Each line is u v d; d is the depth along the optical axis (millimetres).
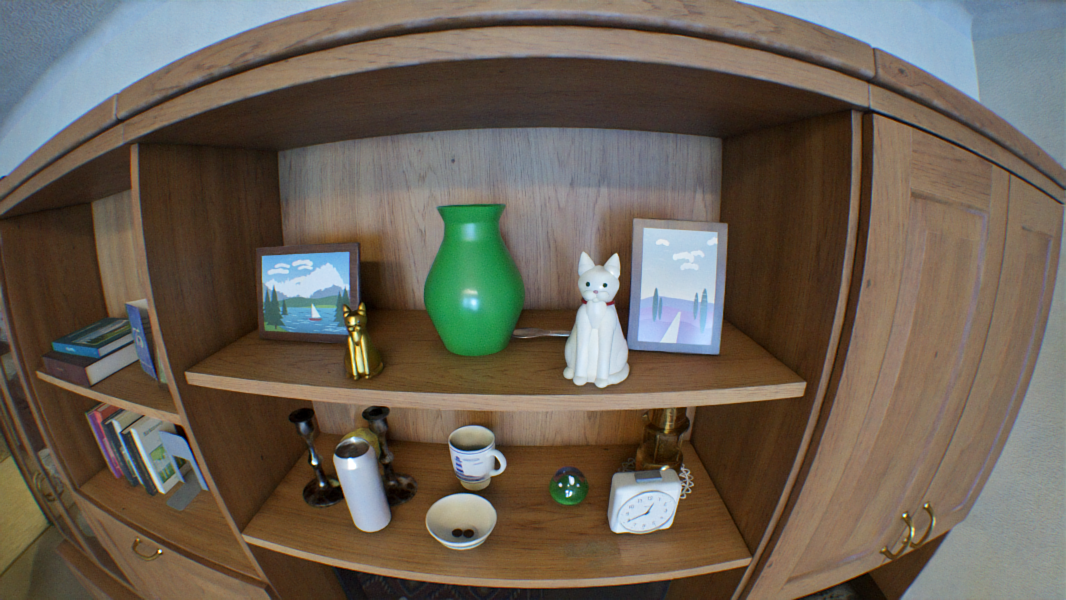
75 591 779
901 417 375
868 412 378
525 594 655
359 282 527
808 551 450
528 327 590
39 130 563
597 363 420
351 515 533
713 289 483
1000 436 408
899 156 285
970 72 528
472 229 469
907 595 707
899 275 321
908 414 375
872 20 536
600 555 507
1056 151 319
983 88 518
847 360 349
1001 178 276
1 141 532
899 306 338
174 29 546
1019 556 333
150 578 569
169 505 605
